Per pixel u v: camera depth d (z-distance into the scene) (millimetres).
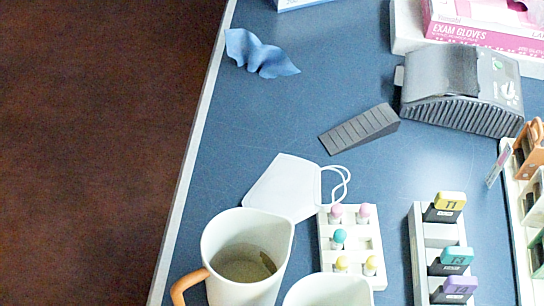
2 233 1671
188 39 2239
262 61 950
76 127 1941
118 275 1626
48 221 1713
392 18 1035
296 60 981
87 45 2186
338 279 607
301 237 777
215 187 816
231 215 646
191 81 2104
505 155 790
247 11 1050
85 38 2210
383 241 781
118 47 2189
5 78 2057
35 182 1794
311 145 873
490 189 845
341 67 979
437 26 954
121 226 1725
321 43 1011
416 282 726
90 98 2024
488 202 831
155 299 707
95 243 1682
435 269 706
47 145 1886
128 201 1780
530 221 788
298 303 638
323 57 990
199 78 2116
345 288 621
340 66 980
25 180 1795
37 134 1910
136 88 2066
